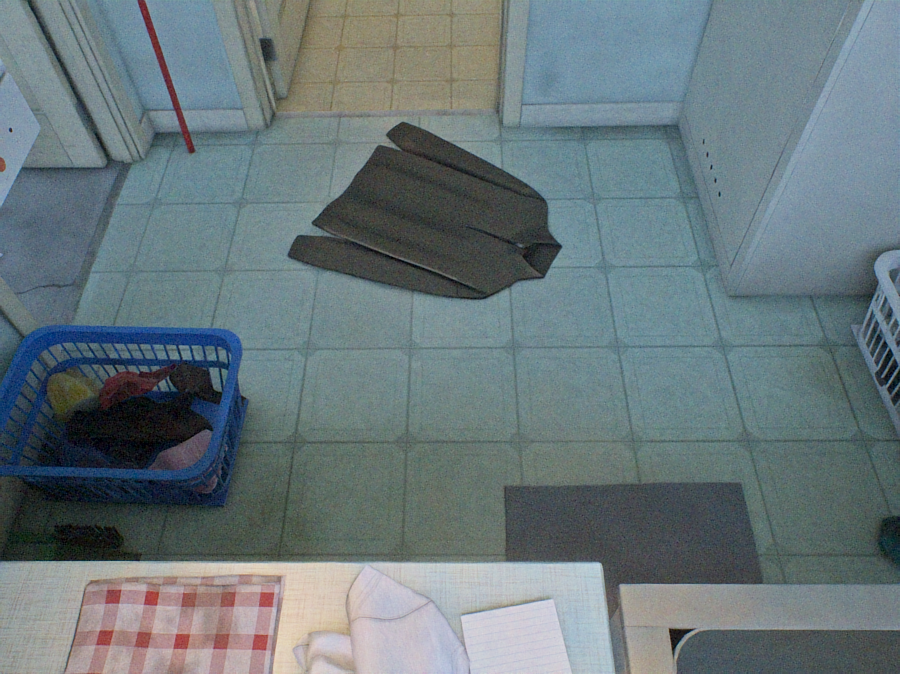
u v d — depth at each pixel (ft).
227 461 6.276
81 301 7.381
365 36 9.993
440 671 2.491
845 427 6.329
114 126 8.166
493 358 6.845
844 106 5.388
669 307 7.141
